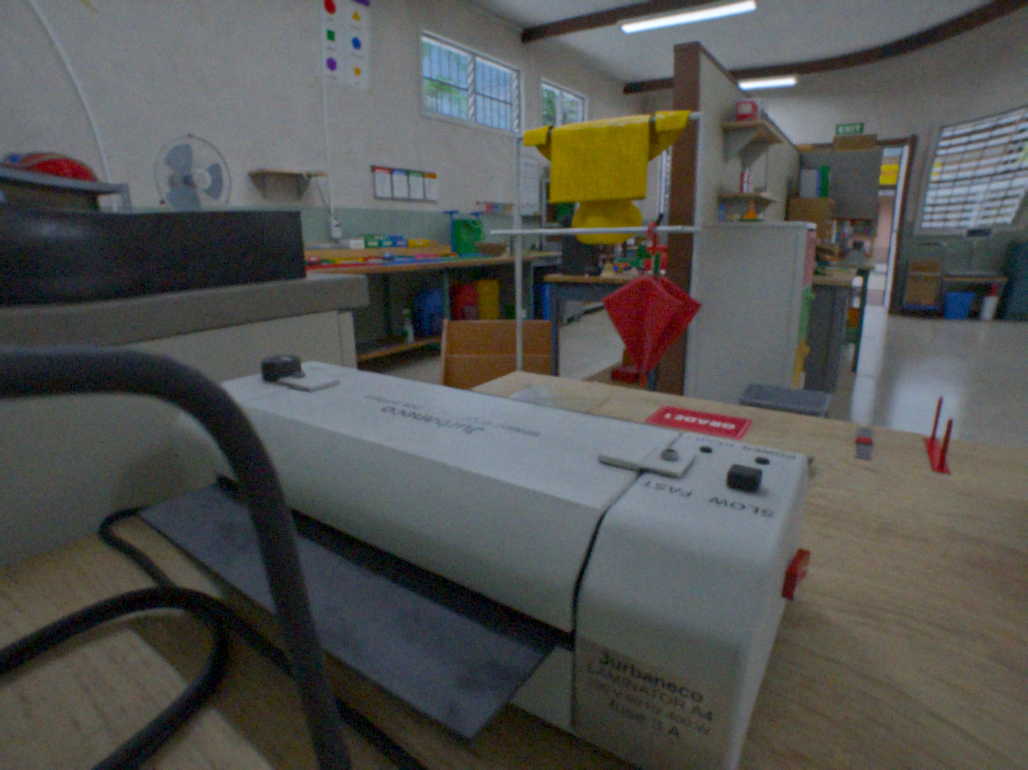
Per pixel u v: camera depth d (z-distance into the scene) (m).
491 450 0.246
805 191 4.168
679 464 0.220
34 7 2.418
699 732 0.162
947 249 5.617
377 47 3.855
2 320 0.321
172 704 0.201
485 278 5.157
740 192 2.467
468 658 0.179
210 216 0.444
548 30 5.102
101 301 0.372
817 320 2.392
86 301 0.375
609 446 0.239
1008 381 3.336
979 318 5.885
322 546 0.246
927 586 0.279
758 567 0.160
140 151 2.679
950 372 3.570
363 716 0.203
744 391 1.997
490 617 0.199
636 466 0.222
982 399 2.973
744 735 0.189
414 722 0.207
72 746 0.208
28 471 0.341
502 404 0.313
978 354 4.101
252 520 0.082
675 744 0.168
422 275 4.573
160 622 0.260
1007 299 5.669
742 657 0.150
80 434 0.359
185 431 0.332
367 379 0.373
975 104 5.921
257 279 0.489
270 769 0.187
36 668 0.243
